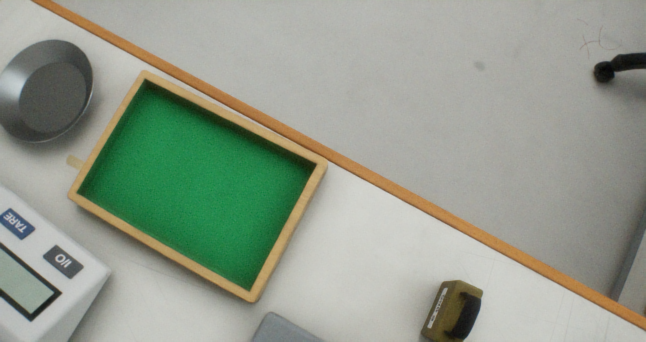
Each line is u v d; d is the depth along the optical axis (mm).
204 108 471
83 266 424
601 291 1228
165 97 491
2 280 389
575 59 1379
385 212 471
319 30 1396
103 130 490
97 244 463
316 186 459
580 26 1404
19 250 414
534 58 1379
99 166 470
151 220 462
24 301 384
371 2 1417
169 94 490
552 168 1304
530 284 455
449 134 1326
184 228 461
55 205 472
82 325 445
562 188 1292
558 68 1372
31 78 501
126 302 451
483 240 465
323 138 1323
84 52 510
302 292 454
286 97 1349
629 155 1313
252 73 1365
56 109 492
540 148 1317
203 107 470
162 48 1384
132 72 505
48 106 493
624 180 1297
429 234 467
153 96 491
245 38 1390
